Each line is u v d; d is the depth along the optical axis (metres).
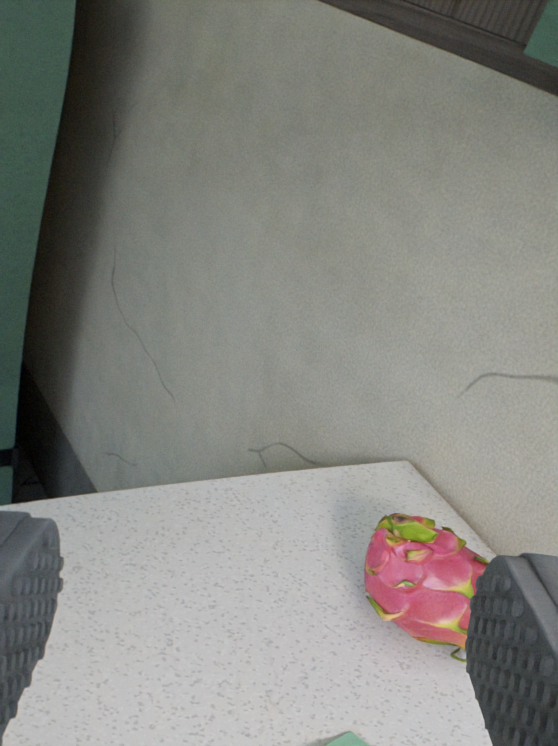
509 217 0.594
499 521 0.715
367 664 0.611
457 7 0.547
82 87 1.138
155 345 1.147
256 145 0.815
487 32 0.532
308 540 0.675
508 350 0.645
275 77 0.750
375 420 0.805
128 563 0.614
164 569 0.619
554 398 0.626
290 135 0.764
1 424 1.402
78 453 1.537
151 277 1.102
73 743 0.514
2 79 0.865
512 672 0.124
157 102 0.959
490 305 0.643
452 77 0.577
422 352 0.723
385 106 0.647
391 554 0.571
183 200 0.974
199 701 0.556
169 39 0.889
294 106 0.743
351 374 0.812
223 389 1.024
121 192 1.114
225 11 0.778
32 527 0.120
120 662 0.559
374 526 0.704
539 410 0.641
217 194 0.907
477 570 0.592
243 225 0.882
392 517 0.567
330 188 0.744
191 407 1.107
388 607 0.596
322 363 0.844
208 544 0.645
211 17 0.803
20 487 1.772
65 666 0.546
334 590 0.648
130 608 0.589
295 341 0.870
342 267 0.770
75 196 1.261
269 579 0.638
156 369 1.164
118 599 0.591
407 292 0.712
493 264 0.625
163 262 1.062
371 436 0.817
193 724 0.544
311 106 0.723
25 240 1.104
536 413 0.645
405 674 0.614
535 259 0.591
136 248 1.118
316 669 0.597
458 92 0.579
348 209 0.735
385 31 0.610
